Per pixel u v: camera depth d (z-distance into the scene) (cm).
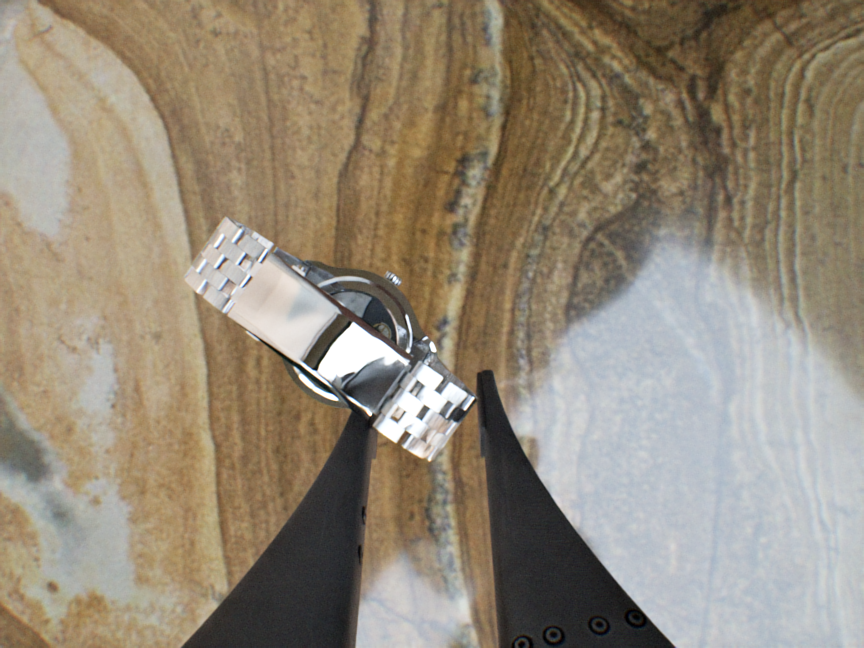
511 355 34.1
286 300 19.0
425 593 33.9
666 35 34.3
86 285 34.9
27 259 35.1
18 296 35.0
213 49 35.1
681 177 34.1
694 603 33.5
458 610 33.8
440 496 34.0
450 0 34.7
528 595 14.9
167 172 34.9
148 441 34.6
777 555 33.4
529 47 34.5
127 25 35.2
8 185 35.2
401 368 18.6
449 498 34.0
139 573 34.4
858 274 33.6
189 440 34.5
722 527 33.5
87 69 35.2
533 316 34.1
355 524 16.7
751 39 34.2
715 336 33.8
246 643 14.1
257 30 35.0
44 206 35.1
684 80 34.2
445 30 34.7
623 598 14.8
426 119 34.6
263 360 34.5
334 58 34.8
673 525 33.6
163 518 34.4
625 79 34.3
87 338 34.8
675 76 34.2
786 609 33.3
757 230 33.9
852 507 33.3
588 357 34.0
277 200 34.7
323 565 15.6
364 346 18.7
